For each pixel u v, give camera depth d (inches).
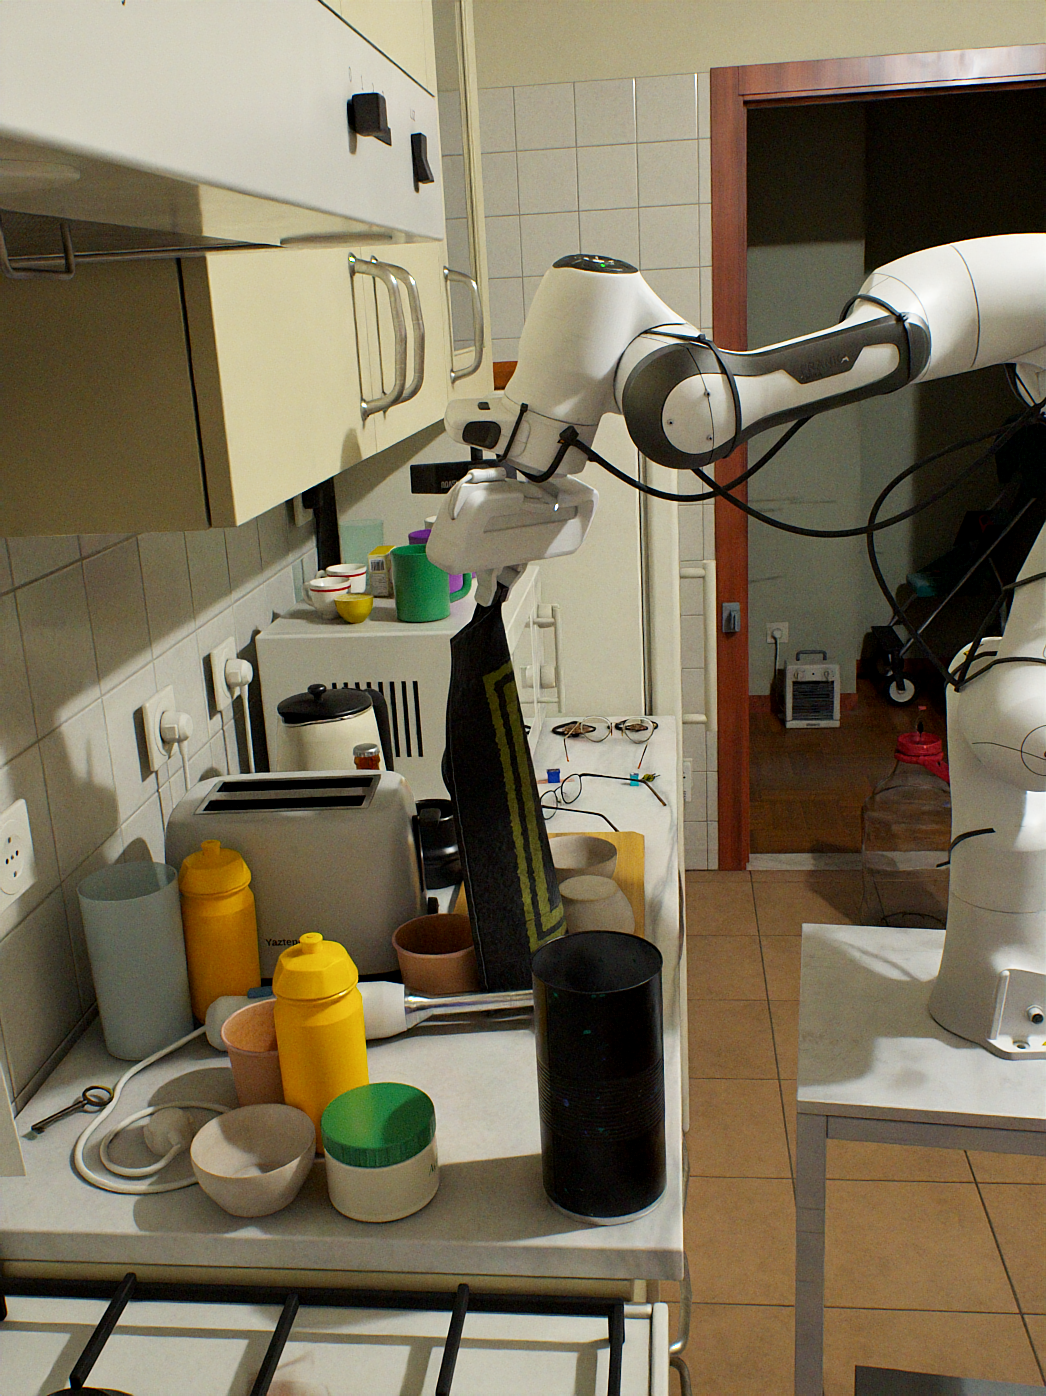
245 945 52.01
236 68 16.53
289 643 71.02
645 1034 39.11
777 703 205.57
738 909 140.66
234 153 16.39
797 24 125.36
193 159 14.97
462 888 62.83
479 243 79.26
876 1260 88.92
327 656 71.00
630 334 44.58
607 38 127.43
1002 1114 48.48
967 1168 97.65
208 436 33.78
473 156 77.90
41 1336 39.85
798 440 194.32
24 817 48.07
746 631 144.40
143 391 33.56
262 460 36.55
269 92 17.88
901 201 201.82
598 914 56.23
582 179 131.26
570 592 88.62
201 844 51.65
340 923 54.43
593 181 131.21
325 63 20.85
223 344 33.55
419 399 59.39
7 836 46.74
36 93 11.27
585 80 128.68
